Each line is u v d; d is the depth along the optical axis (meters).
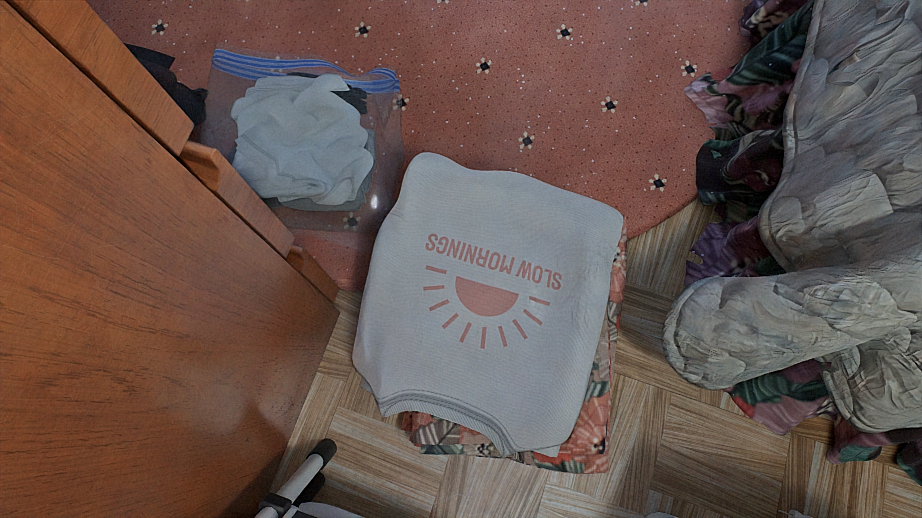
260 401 0.632
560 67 0.948
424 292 0.706
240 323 0.514
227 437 0.572
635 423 0.810
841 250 0.561
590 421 0.705
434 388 0.690
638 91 0.937
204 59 0.946
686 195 0.892
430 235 0.719
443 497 0.783
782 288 0.544
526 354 0.689
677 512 0.780
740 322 0.571
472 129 0.917
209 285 0.437
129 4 0.972
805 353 0.543
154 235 0.350
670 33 0.966
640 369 0.829
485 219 0.725
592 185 0.895
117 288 0.332
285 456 0.794
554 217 0.703
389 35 0.961
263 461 0.713
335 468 0.791
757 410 0.803
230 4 0.973
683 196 0.891
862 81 0.598
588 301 0.677
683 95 0.936
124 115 0.294
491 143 0.911
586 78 0.943
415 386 0.691
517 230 0.722
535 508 0.780
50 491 0.333
